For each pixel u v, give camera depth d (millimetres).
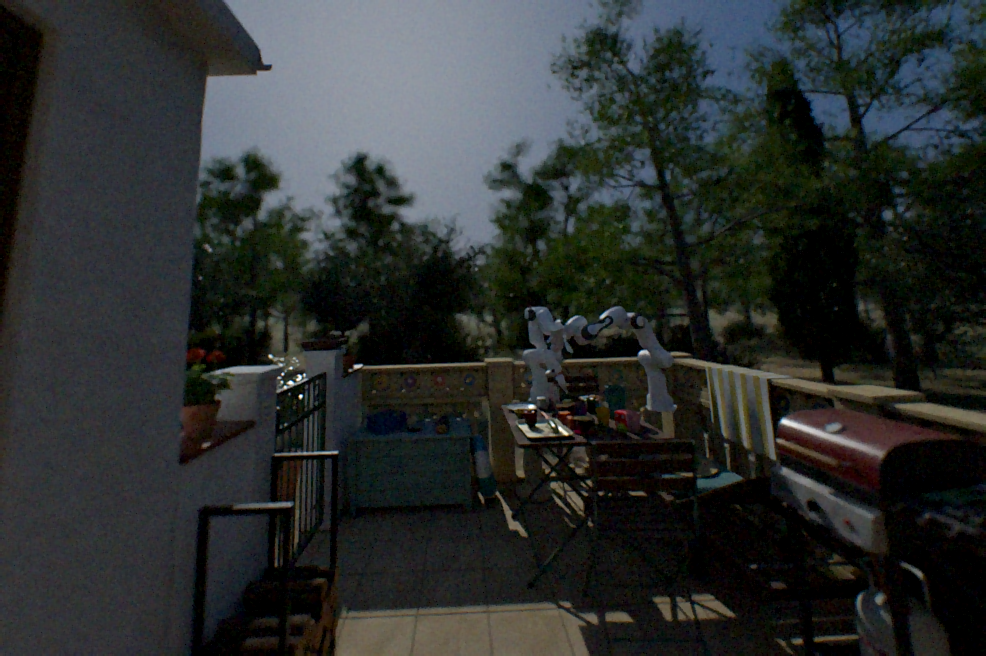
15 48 887
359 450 2984
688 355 3575
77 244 975
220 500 1516
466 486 2953
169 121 1304
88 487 986
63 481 924
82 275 986
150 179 1217
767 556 2158
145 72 1206
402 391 3575
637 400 3596
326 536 2652
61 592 909
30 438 855
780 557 2264
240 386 1786
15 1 853
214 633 1381
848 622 1775
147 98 1212
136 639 1113
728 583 2068
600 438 2164
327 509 2746
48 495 889
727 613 1863
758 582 1622
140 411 1154
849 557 1784
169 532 1253
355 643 1763
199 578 1304
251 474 1732
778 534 2429
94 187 1026
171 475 1270
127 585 1091
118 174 1101
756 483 1743
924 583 1338
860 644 1416
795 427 1595
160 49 1270
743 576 1711
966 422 1454
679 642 1710
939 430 1576
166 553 1238
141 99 1189
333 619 1716
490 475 2988
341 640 1782
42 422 882
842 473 1370
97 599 999
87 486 984
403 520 2833
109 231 1068
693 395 3281
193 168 1420
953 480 1248
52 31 942
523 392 3573
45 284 897
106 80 1069
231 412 1769
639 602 1958
